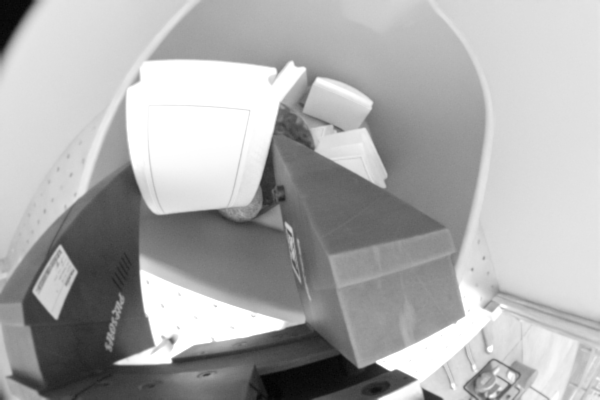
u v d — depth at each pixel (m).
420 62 0.223
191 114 0.064
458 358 1.669
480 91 0.173
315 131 0.320
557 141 0.239
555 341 2.598
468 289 0.513
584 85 0.148
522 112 0.270
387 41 0.225
